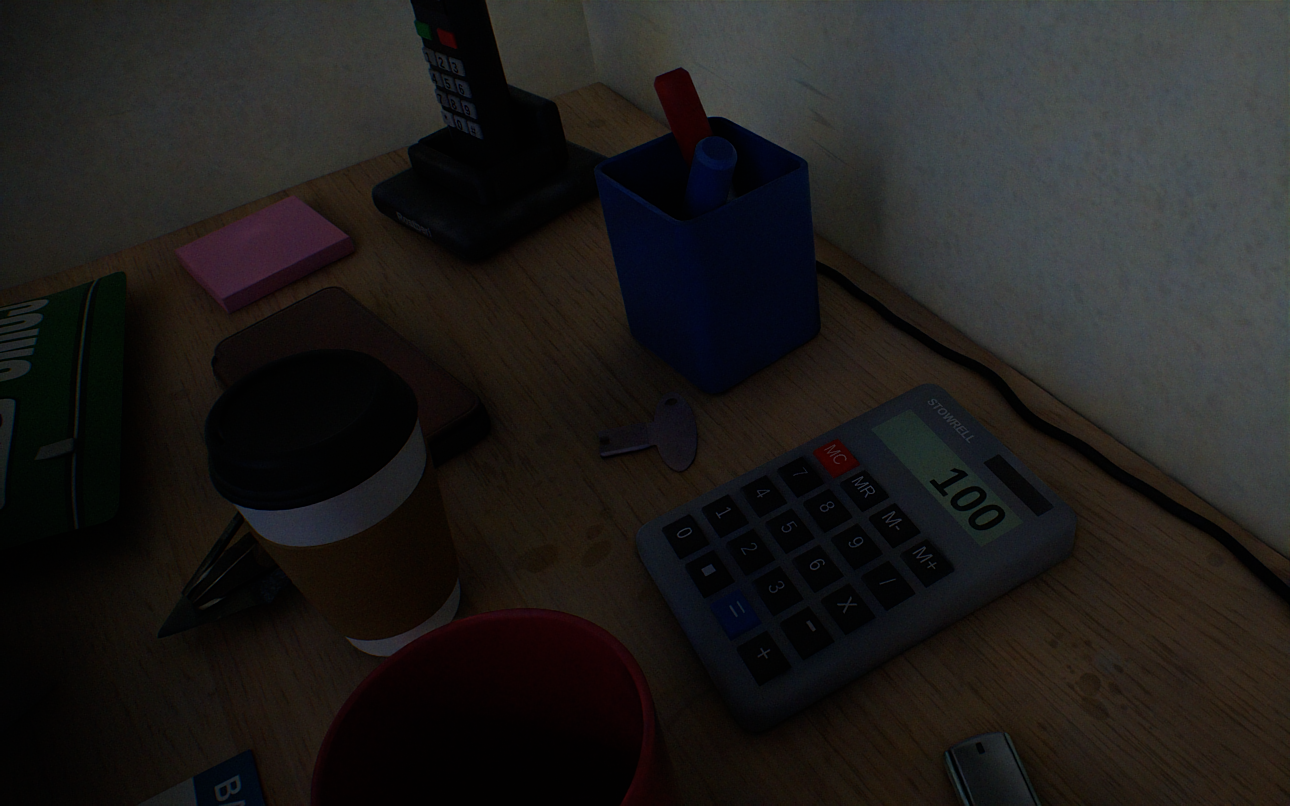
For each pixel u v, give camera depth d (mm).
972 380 483
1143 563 397
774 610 368
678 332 469
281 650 380
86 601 400
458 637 270
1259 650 365
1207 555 399
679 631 381
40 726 358
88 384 470
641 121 703
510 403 484
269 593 388
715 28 595
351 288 562
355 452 313
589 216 610
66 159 580
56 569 413
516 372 501
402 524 337
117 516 435
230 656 378
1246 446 396
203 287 567
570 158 620
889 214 529
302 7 622
